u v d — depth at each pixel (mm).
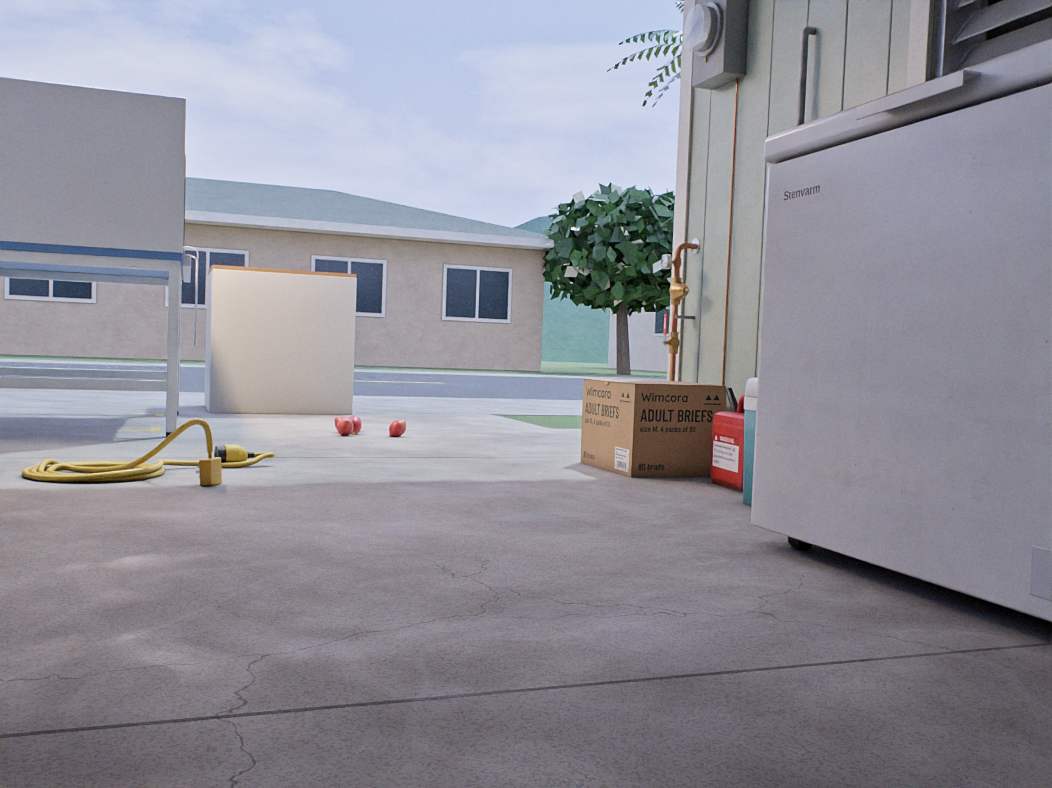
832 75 2824
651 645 1279
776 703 1080
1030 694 1142
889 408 1625
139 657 1154
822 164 1809
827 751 951
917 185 1574
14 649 1166
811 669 1204
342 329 5310
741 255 3265
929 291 1544
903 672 1206
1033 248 1357
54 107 3548
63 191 3574
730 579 1682
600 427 3263
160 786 823
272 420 4765
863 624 1423
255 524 2025
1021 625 1450
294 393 5240
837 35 2806
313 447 3585
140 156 3654
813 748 957
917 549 1557
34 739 909
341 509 2251
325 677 1109
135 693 1037
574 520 2221
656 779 874
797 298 1874
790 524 1881
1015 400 1381
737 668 1197
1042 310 1340
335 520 2106
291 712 1000
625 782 865
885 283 1640
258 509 2209
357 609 1401
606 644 1276
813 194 1833
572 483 2856
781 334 1921
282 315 5193
